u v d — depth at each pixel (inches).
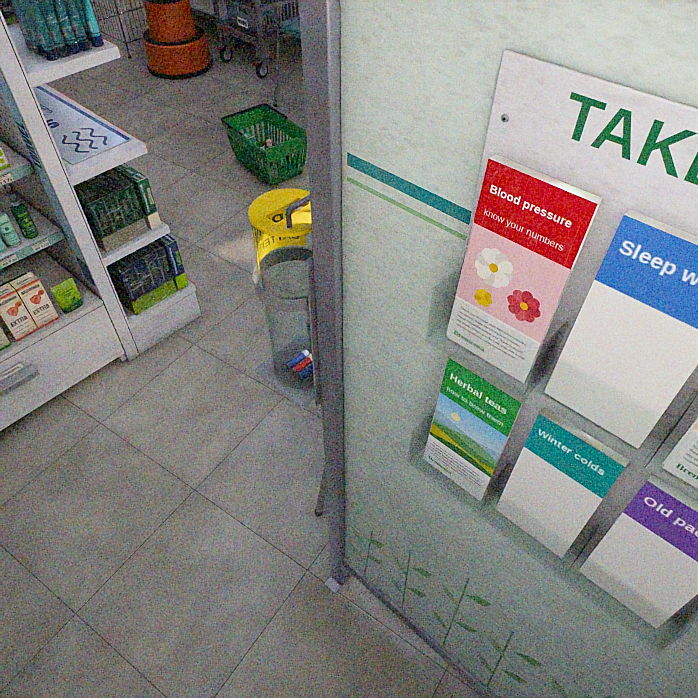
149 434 77.37
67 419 78.95
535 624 38.05
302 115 137.90
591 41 16.06
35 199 72.36
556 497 27.05
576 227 18.59
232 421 78.83
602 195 18.06
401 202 24.66
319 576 64.85
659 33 14.87
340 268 30.38
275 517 69.52
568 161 18.20
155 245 80.80
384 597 56.49
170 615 62.05
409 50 20.22
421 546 43.87
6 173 62.94
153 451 75.61
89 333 77.80
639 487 24.08
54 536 67.89
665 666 30.49
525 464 27.36
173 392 82.12
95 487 72.12
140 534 68.06
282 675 58.27
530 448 26.57
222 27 150.74
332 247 28.94
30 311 70.65
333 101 23.53
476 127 20.08
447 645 52.34
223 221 109.45
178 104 141.23
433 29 19.14
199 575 64.88
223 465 74.25
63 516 69.55
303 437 77.15
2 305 67.58
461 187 21.99
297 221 30.52
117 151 68.37
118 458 74.89
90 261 72.25
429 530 41.27
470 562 39.58
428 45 19.60
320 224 28.53
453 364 27.15
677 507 22.56
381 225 26.39
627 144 16.67
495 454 28.36
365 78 22.26
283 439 76.92
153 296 84.03
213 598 63.23
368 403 36.90
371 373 34.51
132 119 135.97
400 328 29.87
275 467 74.09
